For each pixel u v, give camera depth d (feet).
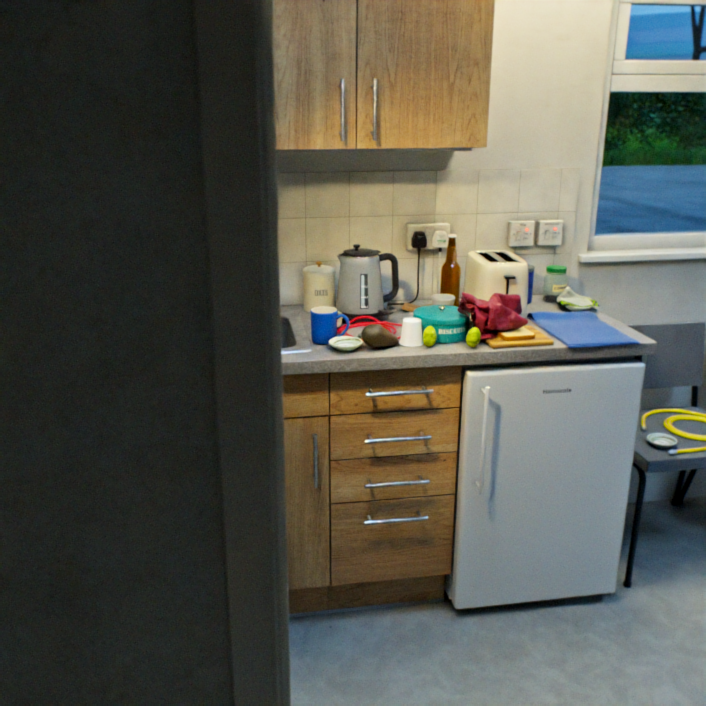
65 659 3.130
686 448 8.295
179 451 2.922
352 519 7.456
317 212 8.279
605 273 9.081
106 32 2.432
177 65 2.495
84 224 2.605
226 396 2.833
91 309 2.699
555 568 7.872
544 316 7.917
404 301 8.696
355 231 8.411
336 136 7.121
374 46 6.925
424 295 8.774
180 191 2.621
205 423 2.903
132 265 2.674
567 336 7.327
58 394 2.777
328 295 8.183
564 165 8.584
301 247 8.371
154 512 2.986
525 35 8.071
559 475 7.522
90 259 2.645
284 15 6.724
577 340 7.204
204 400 2.873
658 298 9.298
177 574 3.089
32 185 2.540
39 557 2.968
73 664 3.143
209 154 2.554
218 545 3.077
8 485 2.855
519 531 7.656
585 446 7.464
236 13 2.433
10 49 2.404
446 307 7.531
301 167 8.131
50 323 2.692
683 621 7.880
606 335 7.379
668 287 9.273
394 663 7.297
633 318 9.330
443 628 7.779
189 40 2.477
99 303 2.697
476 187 8.472
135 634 3.145
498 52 8.081
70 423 2.818
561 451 7.439
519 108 8.303
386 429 7.207
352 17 6.818
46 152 2.515
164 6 2.435
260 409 2.871
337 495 7.346
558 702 6.824
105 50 2.448
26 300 2.654
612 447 7.518
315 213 8.279
